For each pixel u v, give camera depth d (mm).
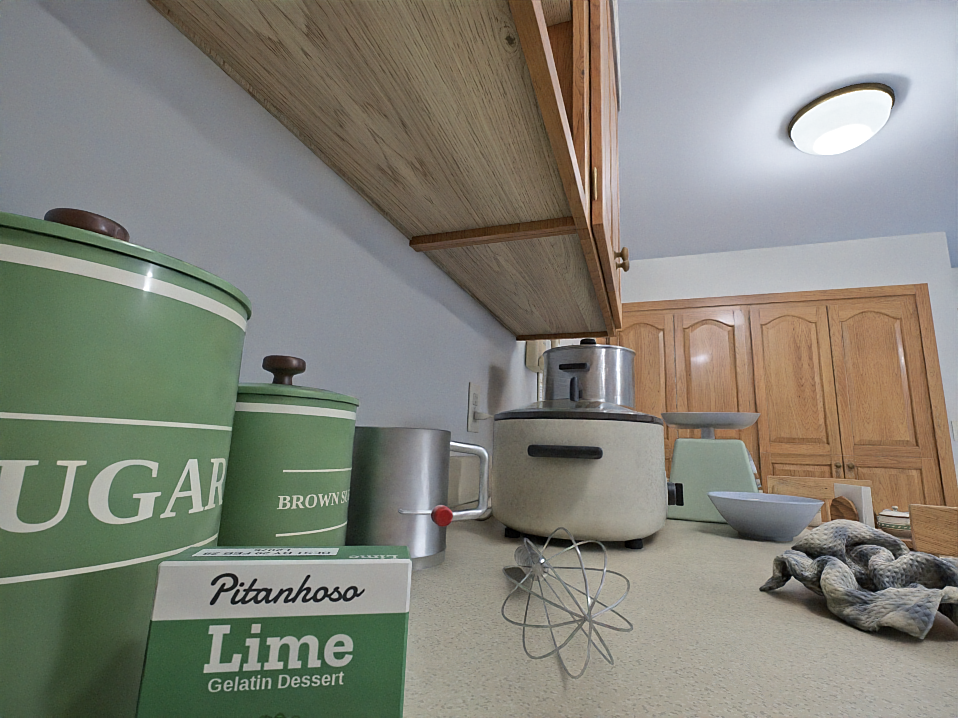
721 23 1527
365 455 454
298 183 545
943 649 301
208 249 428
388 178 629
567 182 595
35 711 155
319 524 336
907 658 285
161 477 193
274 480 319
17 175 297
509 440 624
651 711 216
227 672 155
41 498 161
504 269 935
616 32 1290
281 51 430
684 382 3141
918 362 2741
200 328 213
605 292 1040
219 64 440
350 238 640
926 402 2711
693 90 1811
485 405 1172
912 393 2723
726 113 1927
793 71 1706
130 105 365
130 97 365
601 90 781
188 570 158
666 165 2288
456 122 516
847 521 436
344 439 365
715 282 3214
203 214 424
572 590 399
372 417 681
